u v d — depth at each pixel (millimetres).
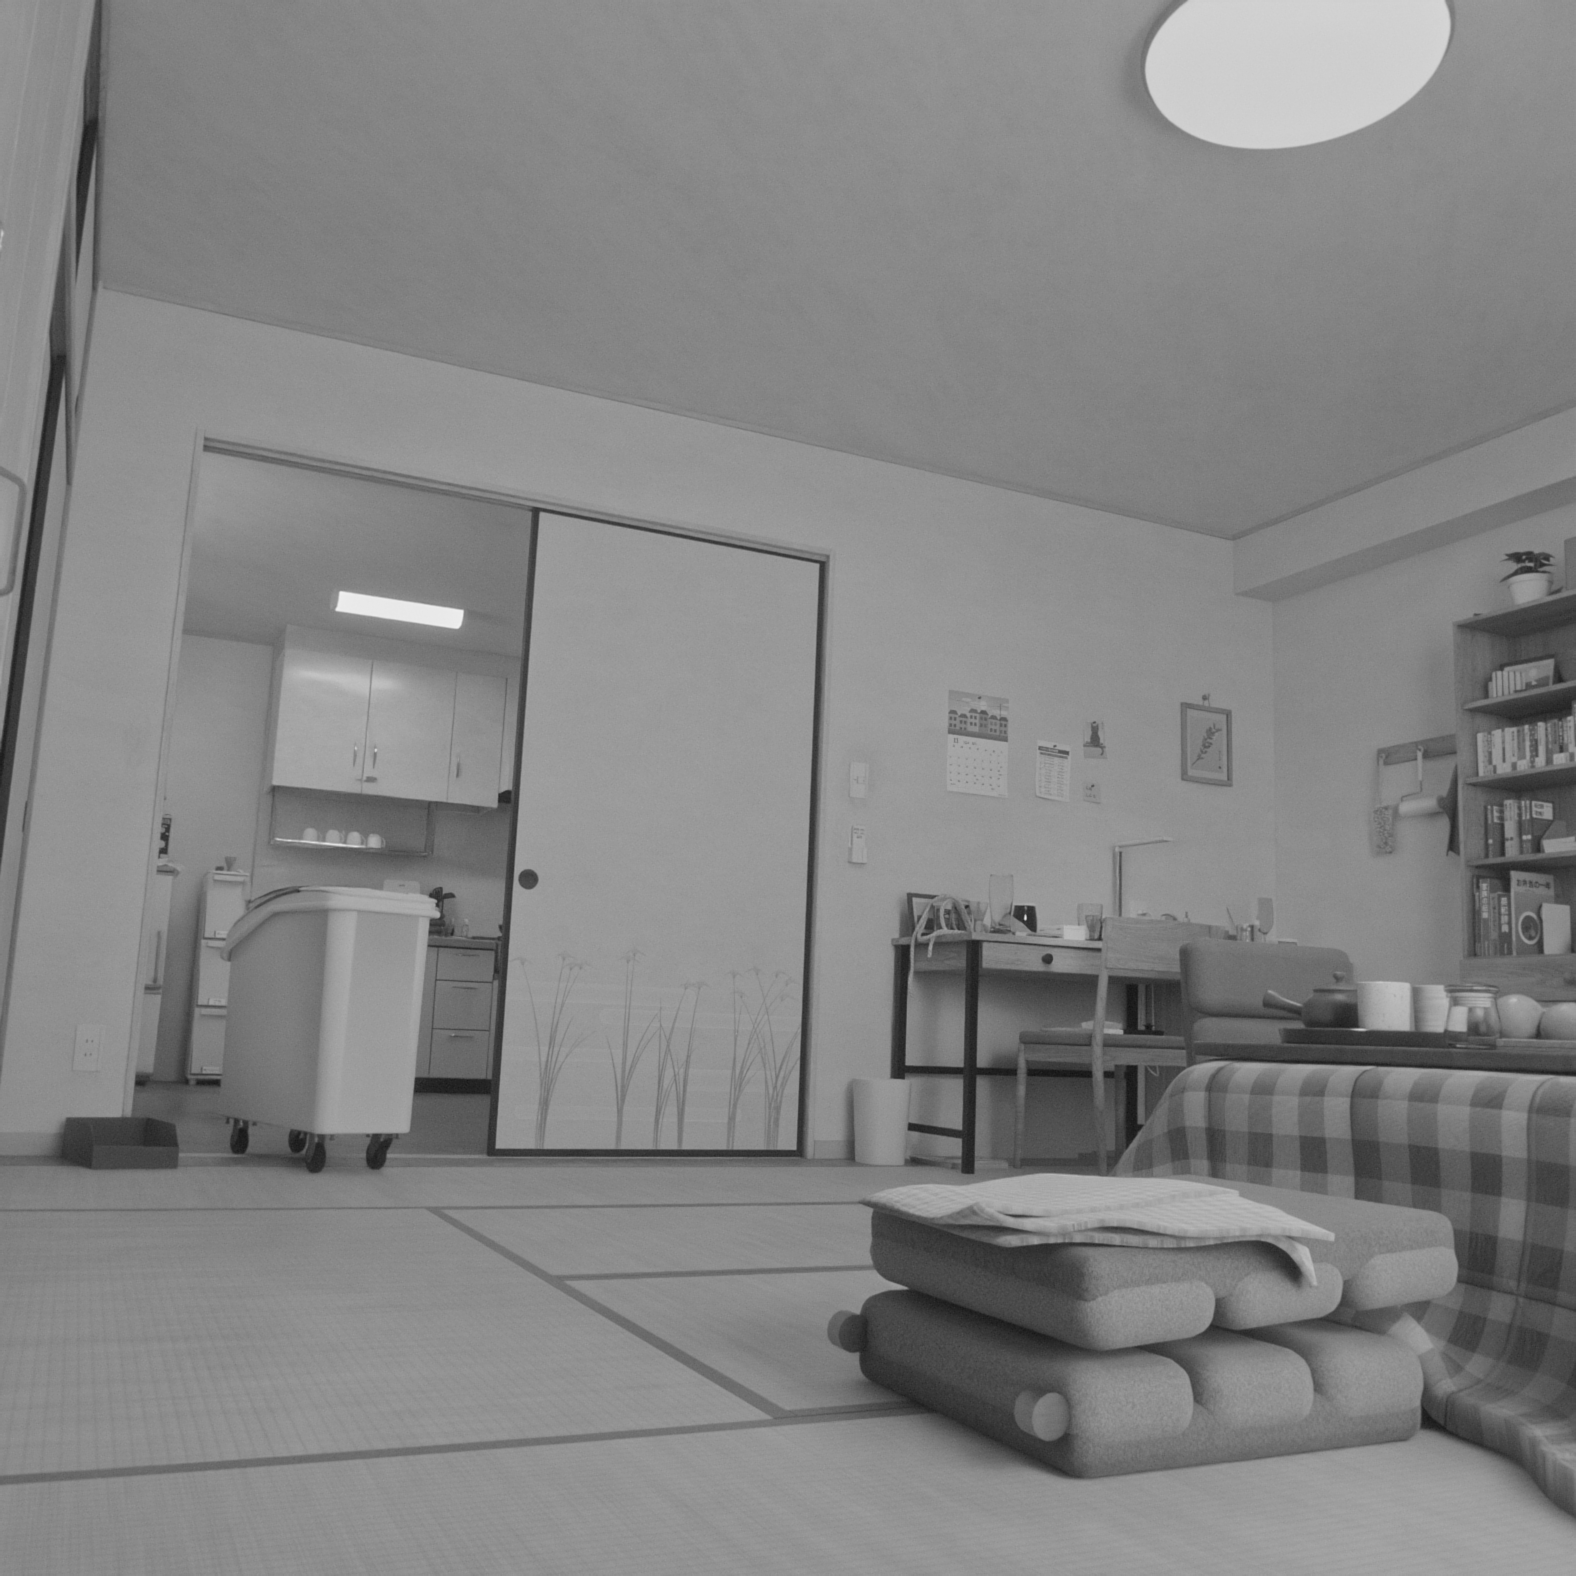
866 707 5042
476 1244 2673
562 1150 4427
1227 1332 1581
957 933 4589
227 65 3162
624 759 4669
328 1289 2177
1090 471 5264
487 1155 4367
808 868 4899
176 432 4180
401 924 3829
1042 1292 1461
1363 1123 1844
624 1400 1614
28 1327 1828
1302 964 3332
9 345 1921
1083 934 4806
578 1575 1095
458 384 4559
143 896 3994
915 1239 1687
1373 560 5350
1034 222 3663
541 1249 2648
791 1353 1884
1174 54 2894
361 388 4426
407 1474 1318
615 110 3277
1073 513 5532
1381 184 3430
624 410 4791
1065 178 3468
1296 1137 1937
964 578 5282
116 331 4143
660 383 4684
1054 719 5375
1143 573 5642
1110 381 4535
